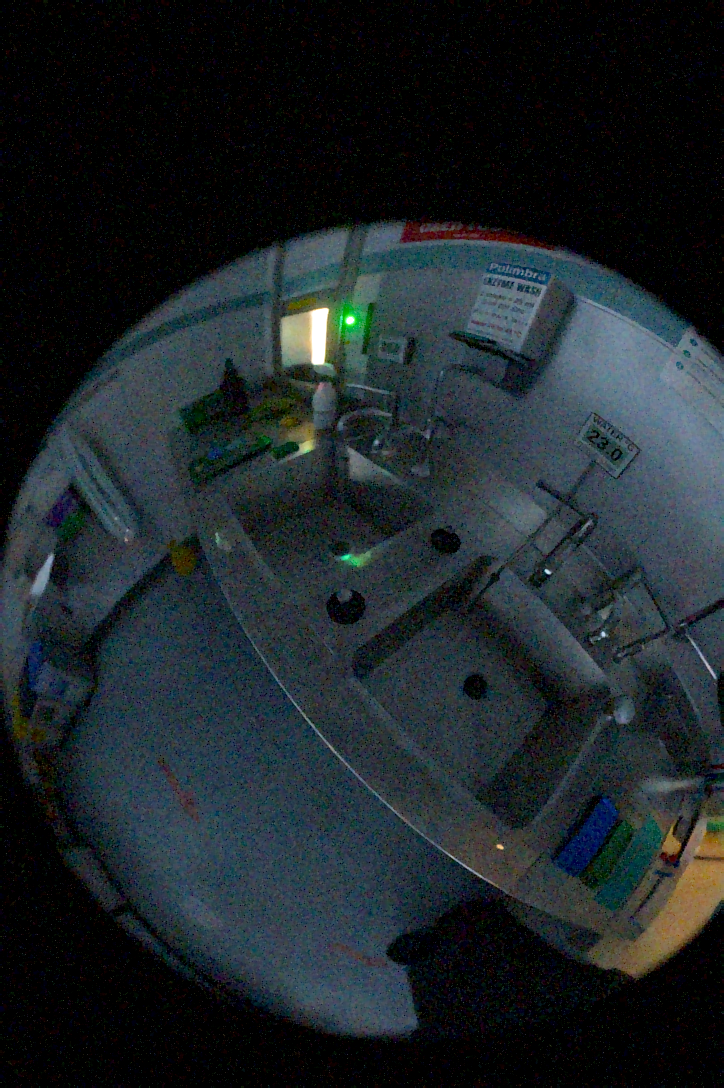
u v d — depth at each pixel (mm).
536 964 262
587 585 530
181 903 449
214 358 466
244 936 488
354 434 669
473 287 154
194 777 898
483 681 701
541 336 182
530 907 852
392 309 281
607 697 468
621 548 417
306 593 435
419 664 690
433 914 817
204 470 517
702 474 177
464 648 729
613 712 410
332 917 729
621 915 220
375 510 765
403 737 375
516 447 451
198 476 513
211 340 348
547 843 330
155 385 338
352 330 372
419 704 650
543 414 347
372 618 440
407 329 329
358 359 485
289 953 506
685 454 183
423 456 557
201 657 1148
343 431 473
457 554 526
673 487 245
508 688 706
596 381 216
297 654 395
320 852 905
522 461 467
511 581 553
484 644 745
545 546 561
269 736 1089
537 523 537
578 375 230
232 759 998
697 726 390
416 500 604
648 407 180
